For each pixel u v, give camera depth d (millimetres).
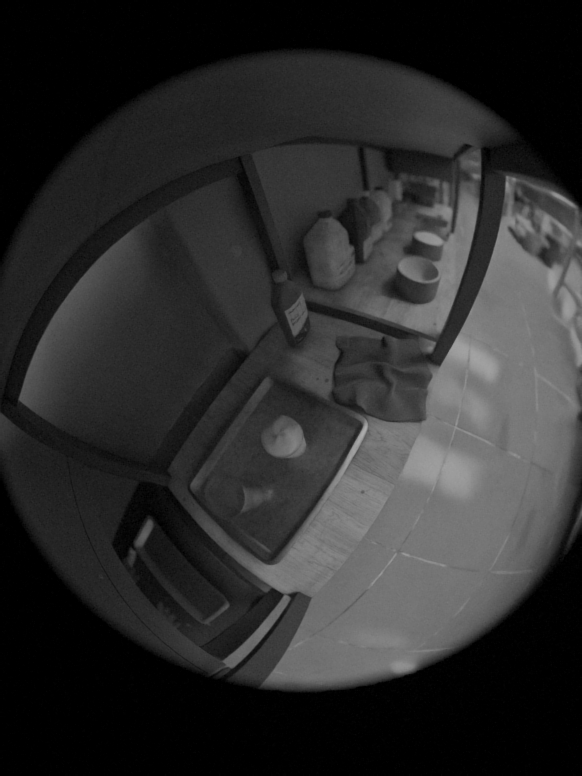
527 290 702
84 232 92
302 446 377
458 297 293
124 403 414
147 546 324
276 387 533
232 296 495
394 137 398
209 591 251
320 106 59
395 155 902
